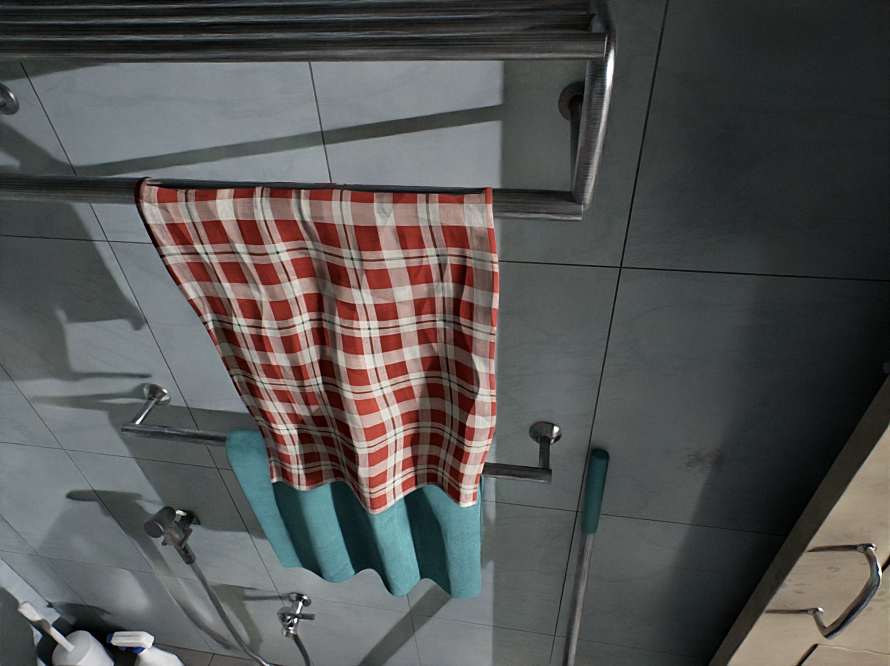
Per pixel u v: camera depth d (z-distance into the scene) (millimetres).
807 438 708
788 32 444
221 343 471
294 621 1205
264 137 574
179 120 578
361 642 1365
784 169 509
